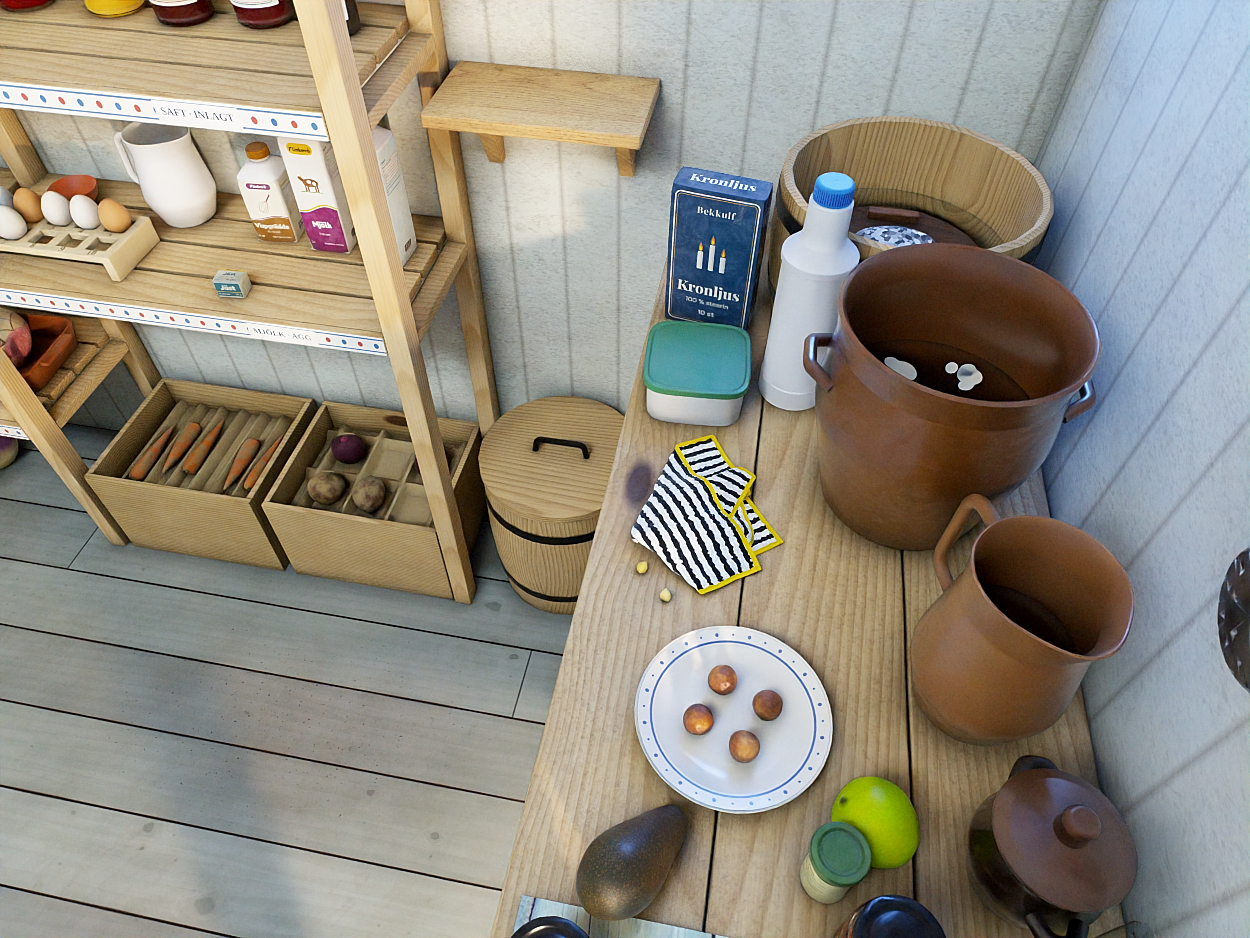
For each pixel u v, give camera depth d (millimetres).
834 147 1129
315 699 1640
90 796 1514
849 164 1163
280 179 1314
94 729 1596
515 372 1693
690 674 799
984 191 1124
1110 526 802
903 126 1124
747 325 1123
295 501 1746
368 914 1393
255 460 1796
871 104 1170
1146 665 702
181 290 1302
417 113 1306
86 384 1692
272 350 1776
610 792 735
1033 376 867
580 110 1131
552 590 1681
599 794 733
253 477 1748
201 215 1405
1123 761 716
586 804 728
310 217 1325
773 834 713
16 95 1034
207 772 1544
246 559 1824
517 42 1195
